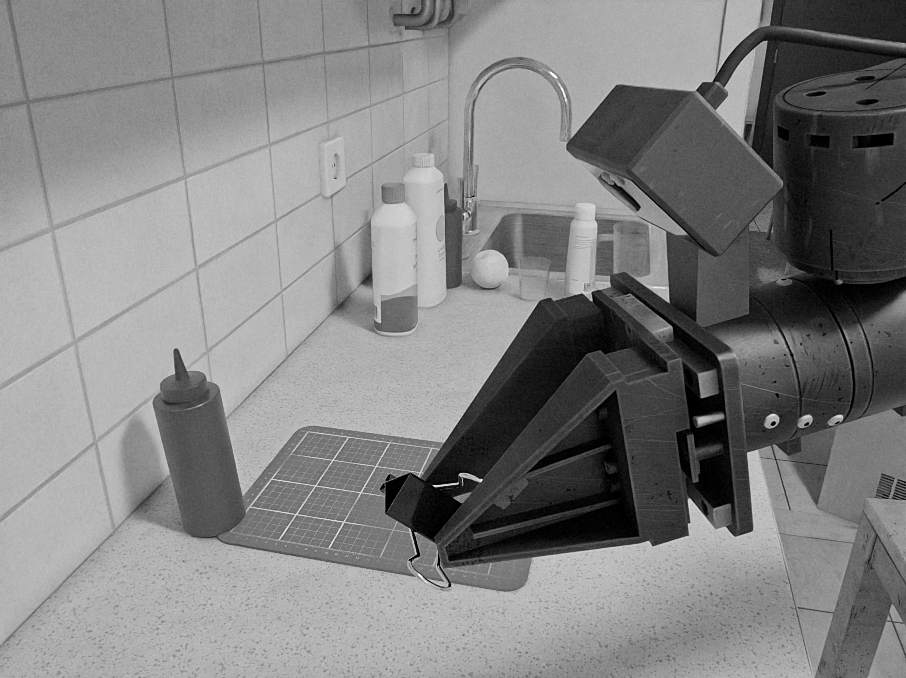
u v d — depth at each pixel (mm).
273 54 949
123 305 706
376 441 876
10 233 563
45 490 626
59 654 586
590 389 252
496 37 1798
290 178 1034
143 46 695
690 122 230
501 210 1850
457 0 1557
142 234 724
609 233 1808
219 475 700
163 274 764
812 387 273
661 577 675
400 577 673
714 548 711
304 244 1103
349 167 1251
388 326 1147
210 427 683
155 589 655
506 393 310
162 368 779
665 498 262
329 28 1112
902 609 685
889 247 254
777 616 631
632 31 1726
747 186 240
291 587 660
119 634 607
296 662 584
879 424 2050
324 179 1136
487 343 1136
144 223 725
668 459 257
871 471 2102
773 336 274
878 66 281
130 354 724
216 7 809
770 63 5455
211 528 712
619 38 1738
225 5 826
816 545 2086
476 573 674
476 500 272
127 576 669
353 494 781
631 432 251
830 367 272
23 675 567
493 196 1950
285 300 1058
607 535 271
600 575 677
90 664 578
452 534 275
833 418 282
